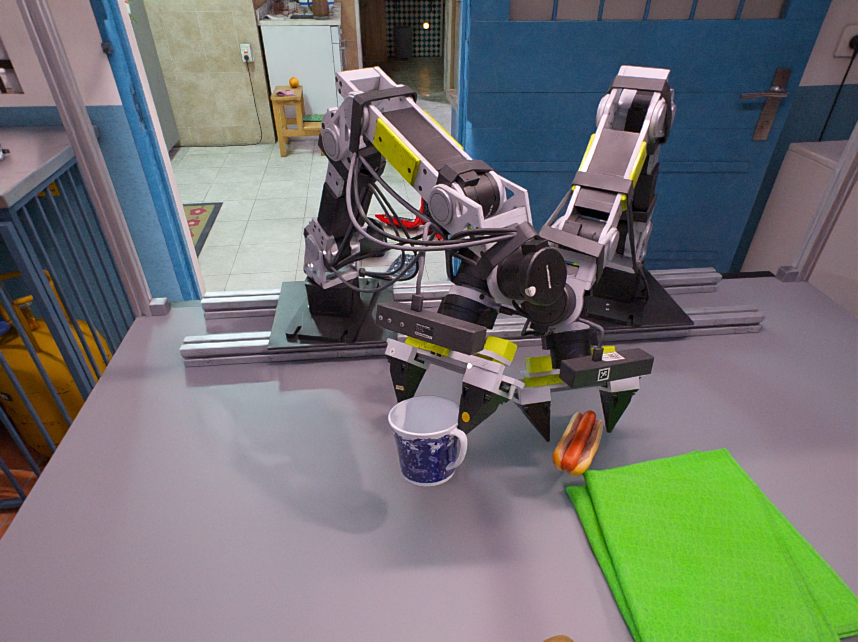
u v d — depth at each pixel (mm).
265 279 2699
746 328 1055
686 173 1662
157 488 757
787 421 868
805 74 1684
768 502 716
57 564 666
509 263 580
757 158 1635
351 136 693
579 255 697
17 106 1460
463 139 1670
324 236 877
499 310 627
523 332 738
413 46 7913
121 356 997
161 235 1709
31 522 714
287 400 902
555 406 892
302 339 963
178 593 636
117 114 1500
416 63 7569
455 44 5698
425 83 6499
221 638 595
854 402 905
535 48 1470
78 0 1347
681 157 1635
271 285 2652
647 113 724
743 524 679
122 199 1631
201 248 2961
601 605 625
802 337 1052
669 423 862
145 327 1072
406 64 7504
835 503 742
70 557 673
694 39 1456
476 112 1565
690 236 1782
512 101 1547
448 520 715
